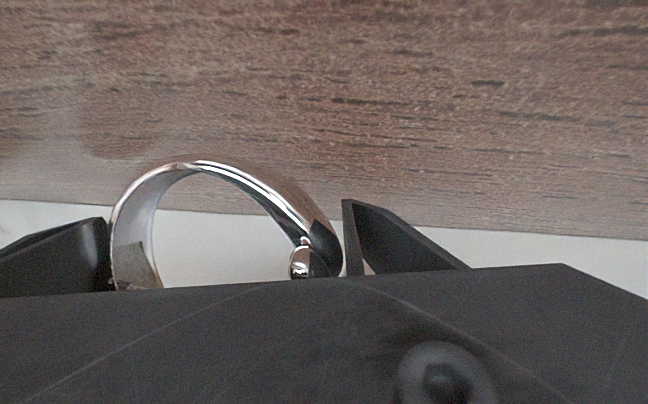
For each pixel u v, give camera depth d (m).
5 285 0.066
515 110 0.102
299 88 0.103
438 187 0.162
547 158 0.127
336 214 0.218
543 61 0.084
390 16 0.076
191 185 0.194
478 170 0.141
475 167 0.139
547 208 0.172
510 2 0.070
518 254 0.209
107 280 0.095
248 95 0.109
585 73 0.086
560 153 0.122
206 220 0.240
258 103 0.112
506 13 0.072
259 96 0.109
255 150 0.145
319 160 0.147
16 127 0.147
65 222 0.253
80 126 0.140
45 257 0.076
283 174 0.166
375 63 0.090
